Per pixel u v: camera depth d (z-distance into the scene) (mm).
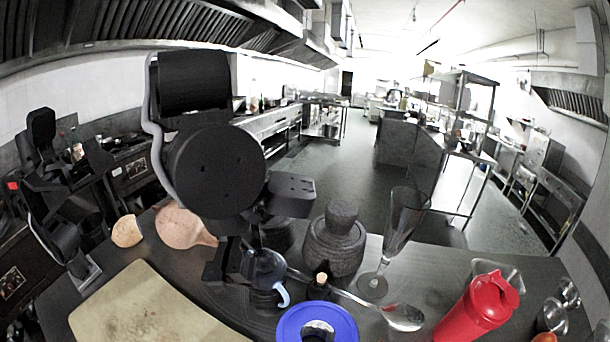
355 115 8111
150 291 277
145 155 1221
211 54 143
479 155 1405
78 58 799
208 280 154
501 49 2699
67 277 224
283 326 211
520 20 1320
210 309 287
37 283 301
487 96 3791
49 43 461
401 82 8959
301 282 361
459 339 168
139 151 1149
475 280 192
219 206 121
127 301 240
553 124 1431
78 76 868
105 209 1394
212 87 150
